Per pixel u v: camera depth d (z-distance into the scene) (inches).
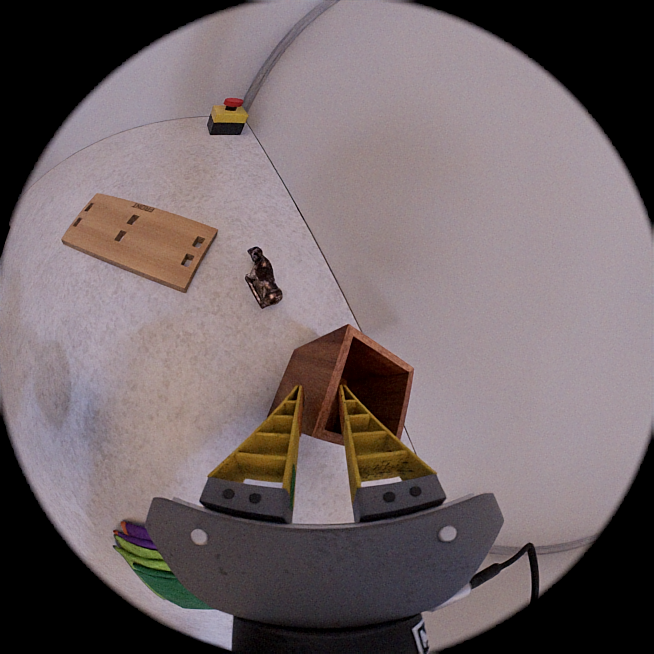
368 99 5.07
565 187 1.99
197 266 7.14
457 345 7.45
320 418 4.59
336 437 4.66
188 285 6.87
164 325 6.18
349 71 4.32
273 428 4.05
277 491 2.24
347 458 3.47
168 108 5.55
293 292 9.68
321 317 10.18
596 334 2.57
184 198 7.45
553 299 3.91
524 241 4.15
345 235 9.69
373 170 7.05
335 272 11.19
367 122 5.88
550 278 3.81
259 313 8.50
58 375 2.57
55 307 2.77
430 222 6.47
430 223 6.49
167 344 6.10
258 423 7.25
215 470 2.40
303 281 10.16
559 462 3.77
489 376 6.64
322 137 7.80
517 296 5.00
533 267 4.21
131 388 4.86
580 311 3.08
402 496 2.12
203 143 8.57
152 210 5.99
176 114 6.79
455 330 7.33
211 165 8.67
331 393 4.93
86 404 3.36
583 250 2.39
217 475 2.40
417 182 6.06
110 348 4.62
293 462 3.11
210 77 4.78
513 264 4.76
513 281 4.96
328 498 7.64
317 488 7.57
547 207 2.96
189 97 5.80
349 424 3.79
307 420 4.87
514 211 3.99
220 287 7.80
